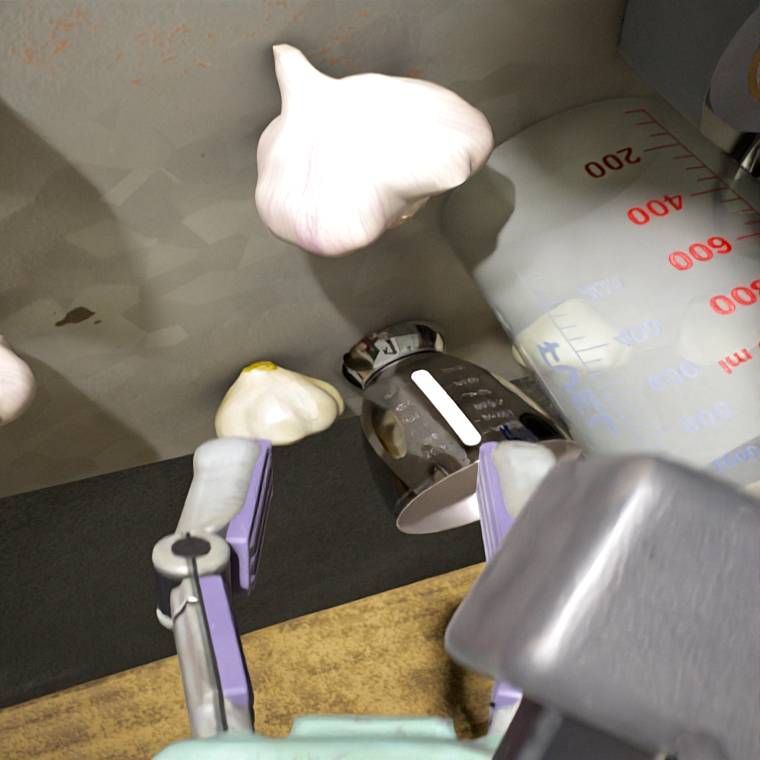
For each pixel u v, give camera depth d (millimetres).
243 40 387
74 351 499
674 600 107
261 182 413
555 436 552
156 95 393
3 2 340
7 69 360
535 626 107
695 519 109
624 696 106
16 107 374
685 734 105
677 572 108
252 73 401
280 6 381
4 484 572
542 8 430
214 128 416
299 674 629
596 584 107
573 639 106
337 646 643
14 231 422
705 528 109
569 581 107
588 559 107
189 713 208
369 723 191
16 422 529
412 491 545
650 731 106
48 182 408
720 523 109
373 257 526
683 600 108
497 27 429
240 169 440
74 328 485
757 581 109
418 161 391
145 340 513
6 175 397
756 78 434
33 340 482
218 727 203
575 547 109
